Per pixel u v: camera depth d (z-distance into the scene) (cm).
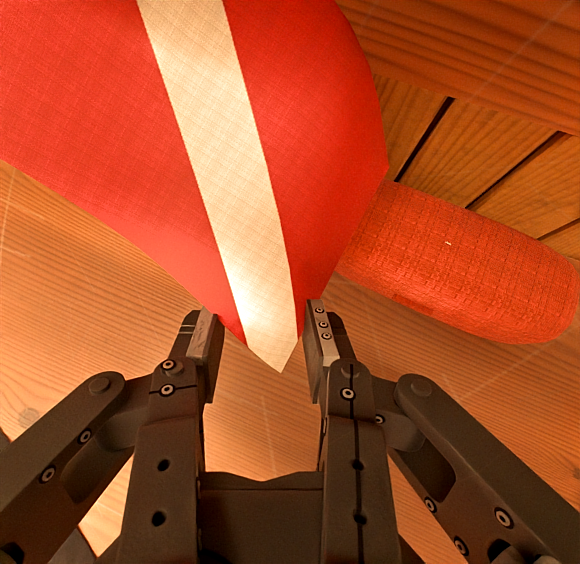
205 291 11.1
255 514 5.6
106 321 20.3
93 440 8.7
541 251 16.5
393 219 17.0
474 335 19.8
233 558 5.1
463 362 19.3
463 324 17.4
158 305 20.5
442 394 8.1
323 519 5.3
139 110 9.2
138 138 9.5
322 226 11.2
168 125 9.6
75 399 7.6
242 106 9.5
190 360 8.9
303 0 8.7
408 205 17.3
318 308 11.6
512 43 11.9
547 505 5.8
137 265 21.3
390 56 14.2
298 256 11.0
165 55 8.9
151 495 5.3
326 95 9.5
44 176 8.8
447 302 16.5
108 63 8.5
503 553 5.8
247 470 18.0
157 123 9.5
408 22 12.7
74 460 8.2
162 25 8.7
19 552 6.2
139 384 8.7
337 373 8.6
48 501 6.4
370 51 14.3
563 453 18.0
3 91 7.7
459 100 14.8
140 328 20.2
